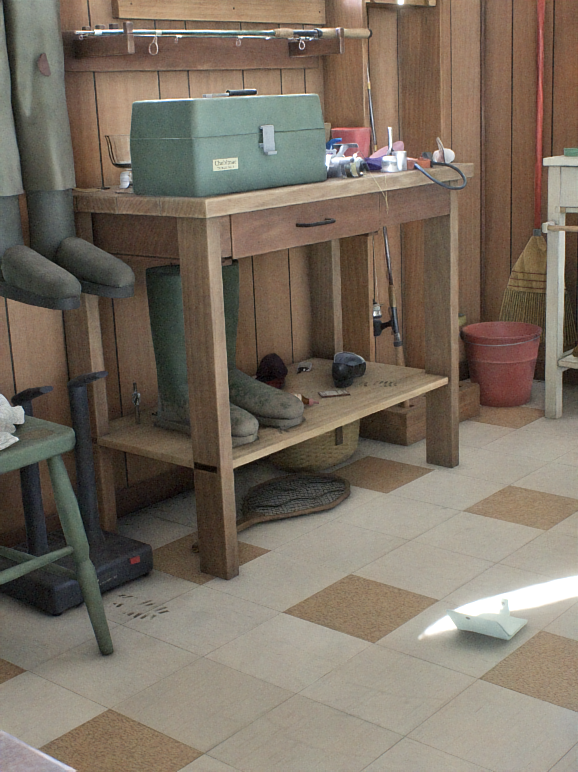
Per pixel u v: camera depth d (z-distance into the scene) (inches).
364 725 73.06
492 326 150.28
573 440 129.67
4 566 93.91
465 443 130.26
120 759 70.44
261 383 105.92
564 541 101.12
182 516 111.17
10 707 77.10
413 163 108.88
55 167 89.24
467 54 148.84
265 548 102.41
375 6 129.31
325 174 98.47
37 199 90.25
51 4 88.15
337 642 84.29
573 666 79.35
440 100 134.80
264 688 78.17
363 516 109.14
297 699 76.55
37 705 77.21
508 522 106.08
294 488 117.02
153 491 114.47
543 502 110.81
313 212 98.14
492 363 142.39
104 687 79.22
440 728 72.34
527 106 149.21
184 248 90.43
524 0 146.25
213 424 92.72
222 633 86.47
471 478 118.49
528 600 89.81
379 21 133.45
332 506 110.98
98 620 82.81
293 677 79.48
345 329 132.02
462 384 140.79
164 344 101.69
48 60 88.46
